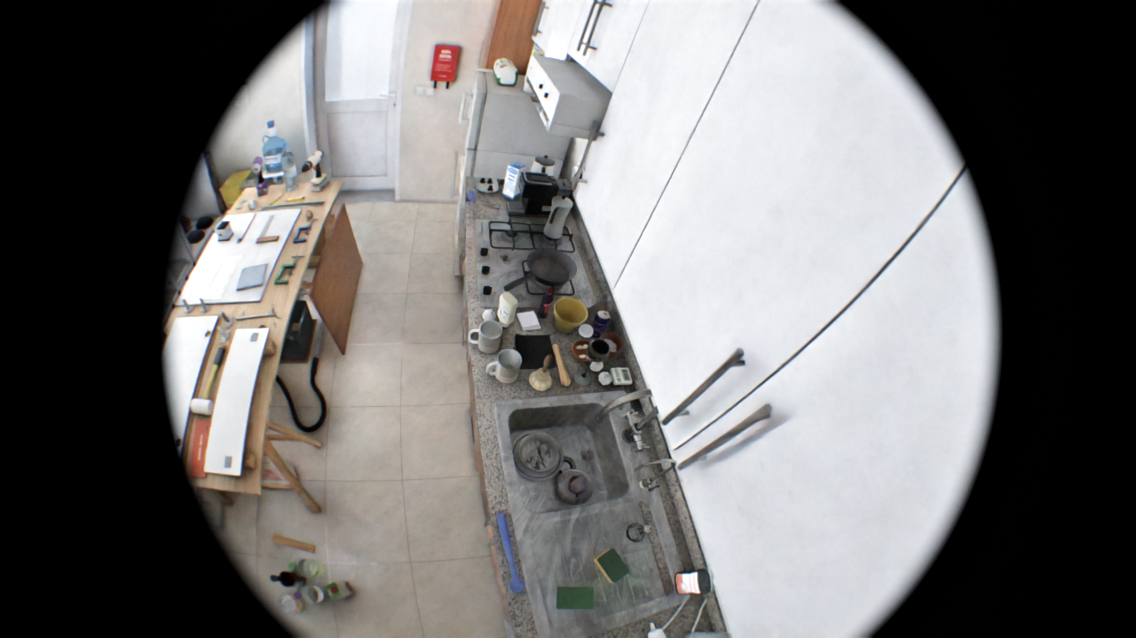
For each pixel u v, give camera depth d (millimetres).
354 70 2022
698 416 560
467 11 1812
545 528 957
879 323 280
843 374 321
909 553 209
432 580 1399
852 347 311
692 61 508
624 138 763
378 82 2195
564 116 835
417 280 2512
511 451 1071
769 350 425
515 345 1320
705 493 532
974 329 180
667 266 637
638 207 723
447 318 2393
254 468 805
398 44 1978
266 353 1041
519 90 1696
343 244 2008
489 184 1941
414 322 2288
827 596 289
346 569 1268
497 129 1771
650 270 691
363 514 1477
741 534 447
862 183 281
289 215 1478
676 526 1060
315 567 1120
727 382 499
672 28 542
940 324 215
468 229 1649
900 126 221
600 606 844
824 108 303
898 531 229
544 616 783
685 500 1067
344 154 2598
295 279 1291
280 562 1129
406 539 1484
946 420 203
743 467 459
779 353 409
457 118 2533
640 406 1321
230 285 1123
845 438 313
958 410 192
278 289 1230
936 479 203
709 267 531
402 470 1698
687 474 580
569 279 1528
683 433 596
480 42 2050
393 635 1147
